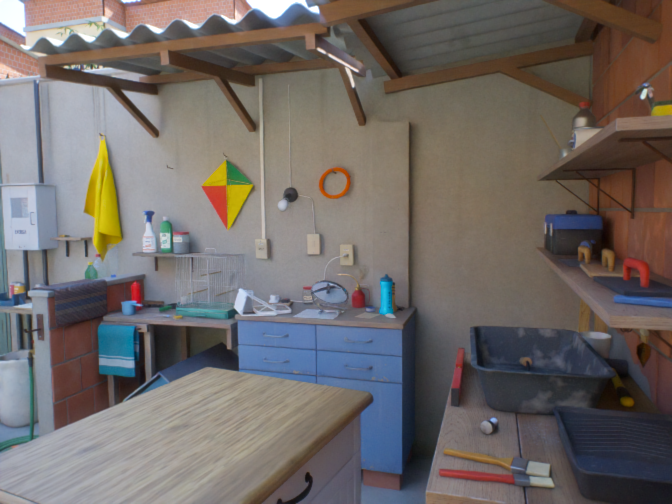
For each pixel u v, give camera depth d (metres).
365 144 2.931
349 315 2.696
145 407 1.429
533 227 2.703
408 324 2.685
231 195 3.176
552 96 2.626
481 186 2.763
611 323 0.908
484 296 2.802
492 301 2.791
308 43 2.082
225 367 3.033
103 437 1.241
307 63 2.915
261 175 3.117
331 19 1.742
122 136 3.398
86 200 3.425
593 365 1.489
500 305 2.781
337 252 3.027
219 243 3.249
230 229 3.218
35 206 3.446
